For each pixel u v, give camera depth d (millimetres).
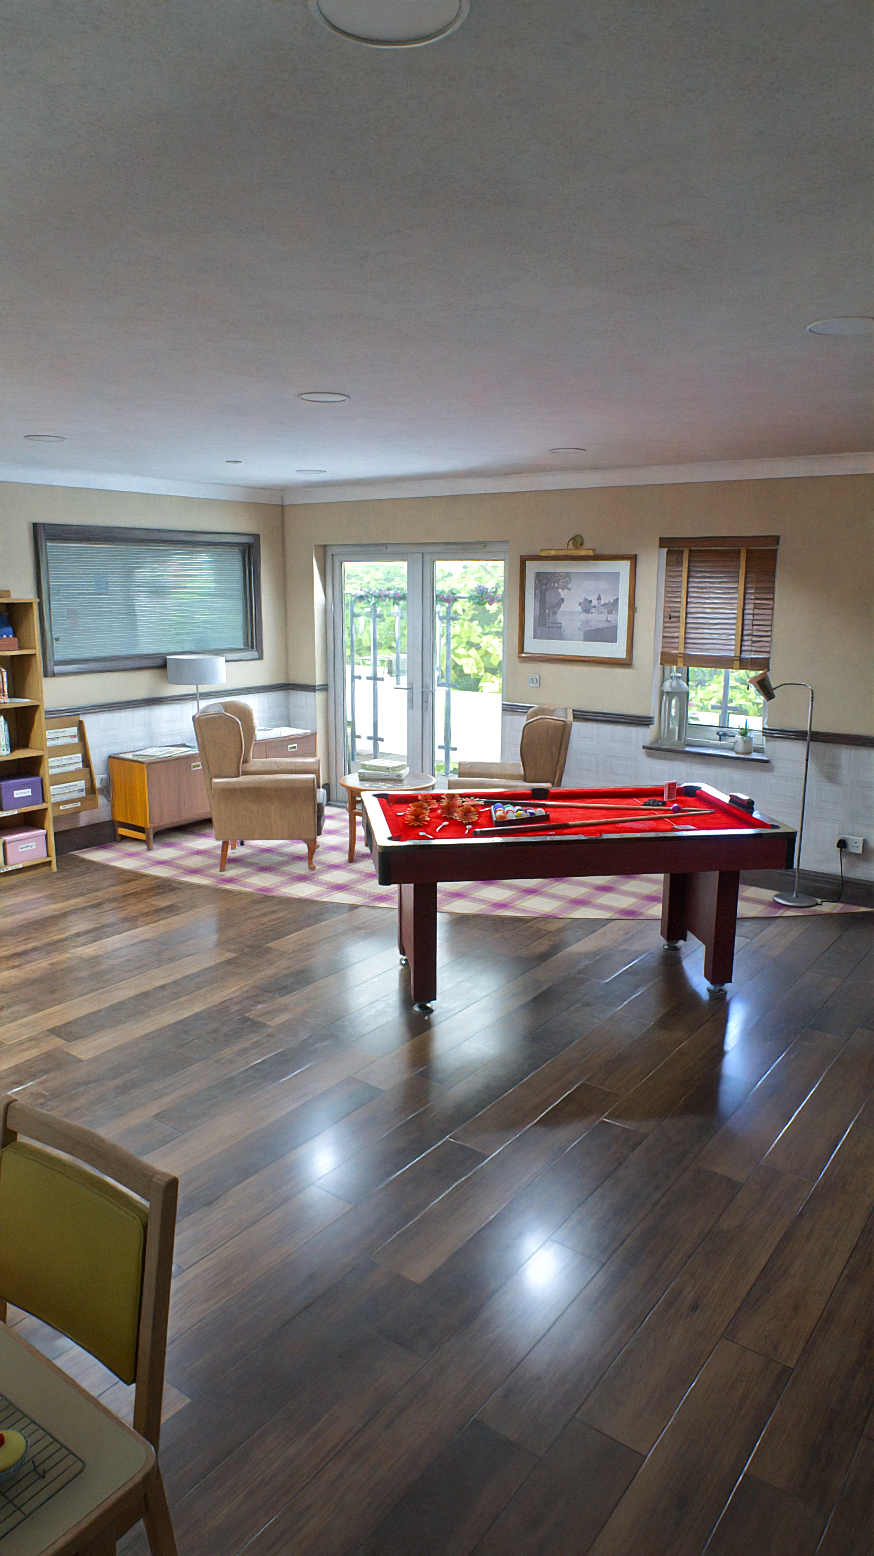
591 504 6215
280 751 7517
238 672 7636
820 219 1851
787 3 1151
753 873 5951
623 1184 3004
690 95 1380
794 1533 1879
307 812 6105
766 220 1861
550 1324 2429
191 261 2131
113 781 6745
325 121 1471
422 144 1549
